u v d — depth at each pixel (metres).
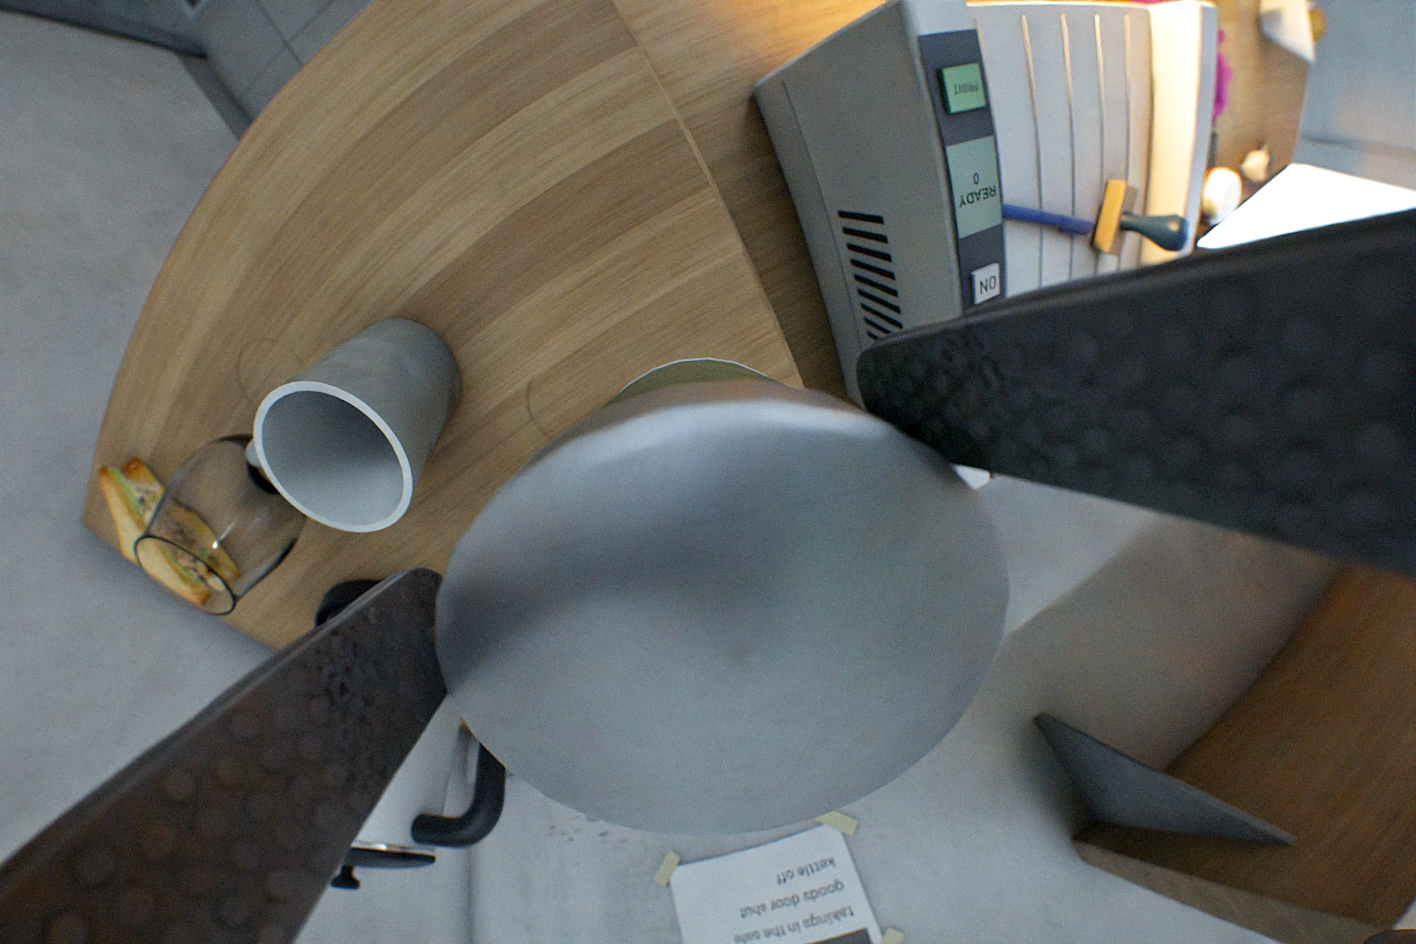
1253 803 0.067
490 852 0.377
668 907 0.279
